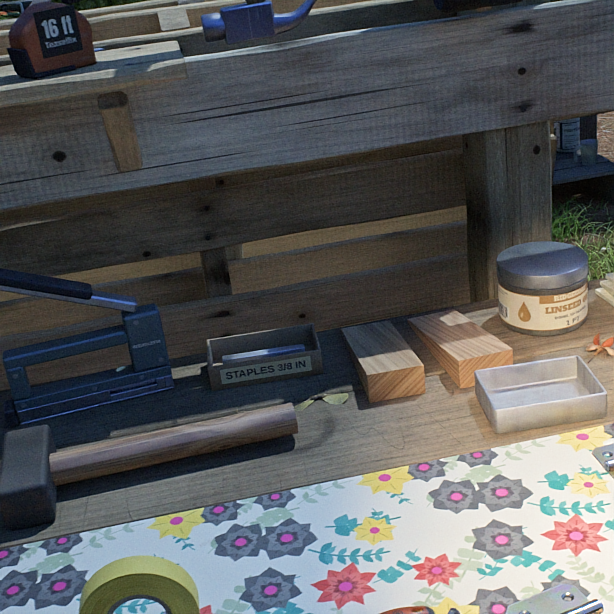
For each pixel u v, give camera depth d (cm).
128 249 131.3
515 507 80.9
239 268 148.6
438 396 98.9
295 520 82.8
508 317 109.6
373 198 134.6
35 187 110.1
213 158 112.5
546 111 117.6
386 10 120.7
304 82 110.9
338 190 132.8
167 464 93.3
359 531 80.4
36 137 107.9
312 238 162.4
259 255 149.6
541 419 91.1
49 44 95.9
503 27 112.5
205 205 130.1
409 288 144.0
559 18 113.3
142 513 86.6
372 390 98.7
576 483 82.9
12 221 127.0
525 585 72.4
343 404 99.7
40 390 103.9
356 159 144.5
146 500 88.3
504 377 97.8
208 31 102.3
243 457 92.9
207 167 112.8
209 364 104.8
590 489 81.9
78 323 137.2
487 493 83.1
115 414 103.3
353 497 84.8
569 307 106.6
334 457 91.1
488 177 121.9
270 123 112.1
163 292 148.2
